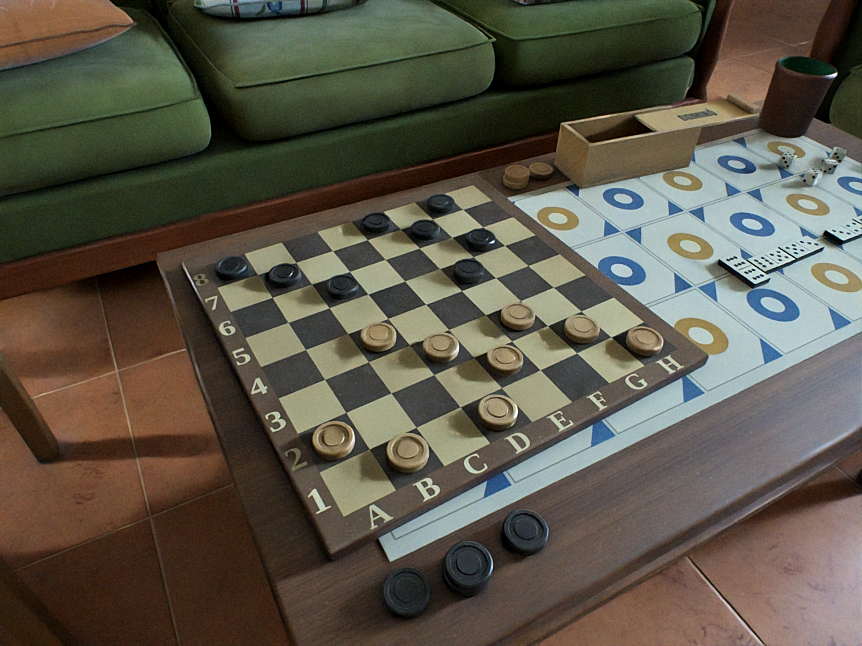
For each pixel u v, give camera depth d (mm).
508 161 1462
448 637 380
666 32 1452
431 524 434
